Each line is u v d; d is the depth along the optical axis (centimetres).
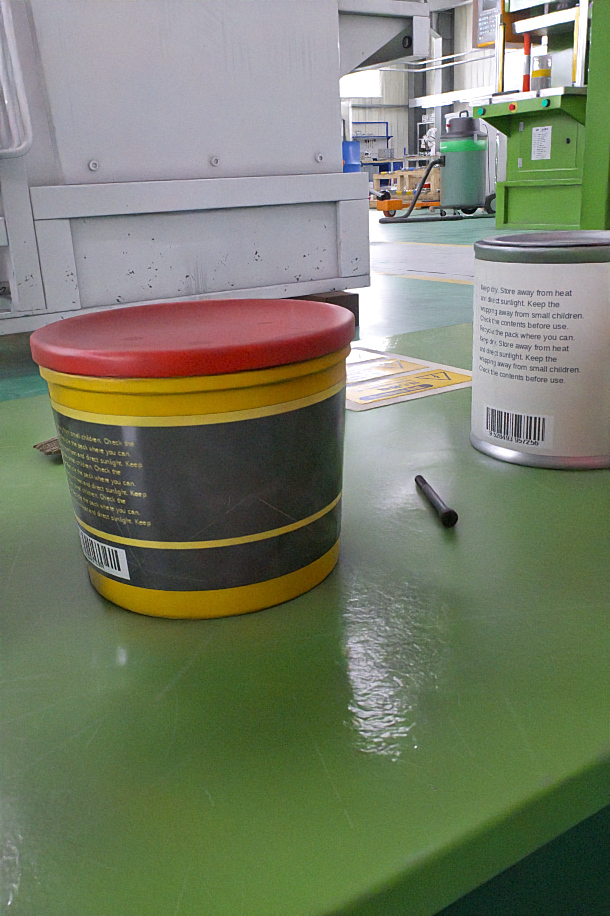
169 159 198.5
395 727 25.5
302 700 27.1
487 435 49.3
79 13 180.0
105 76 186.1
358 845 21.1
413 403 61.9
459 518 40.8
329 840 21.3
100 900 19.8
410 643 30.1
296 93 212.2
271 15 203.5
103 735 25.8
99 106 186.9
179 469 29.8
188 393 28.8
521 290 44.9
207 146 202.8
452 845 21.1
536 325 44.9
